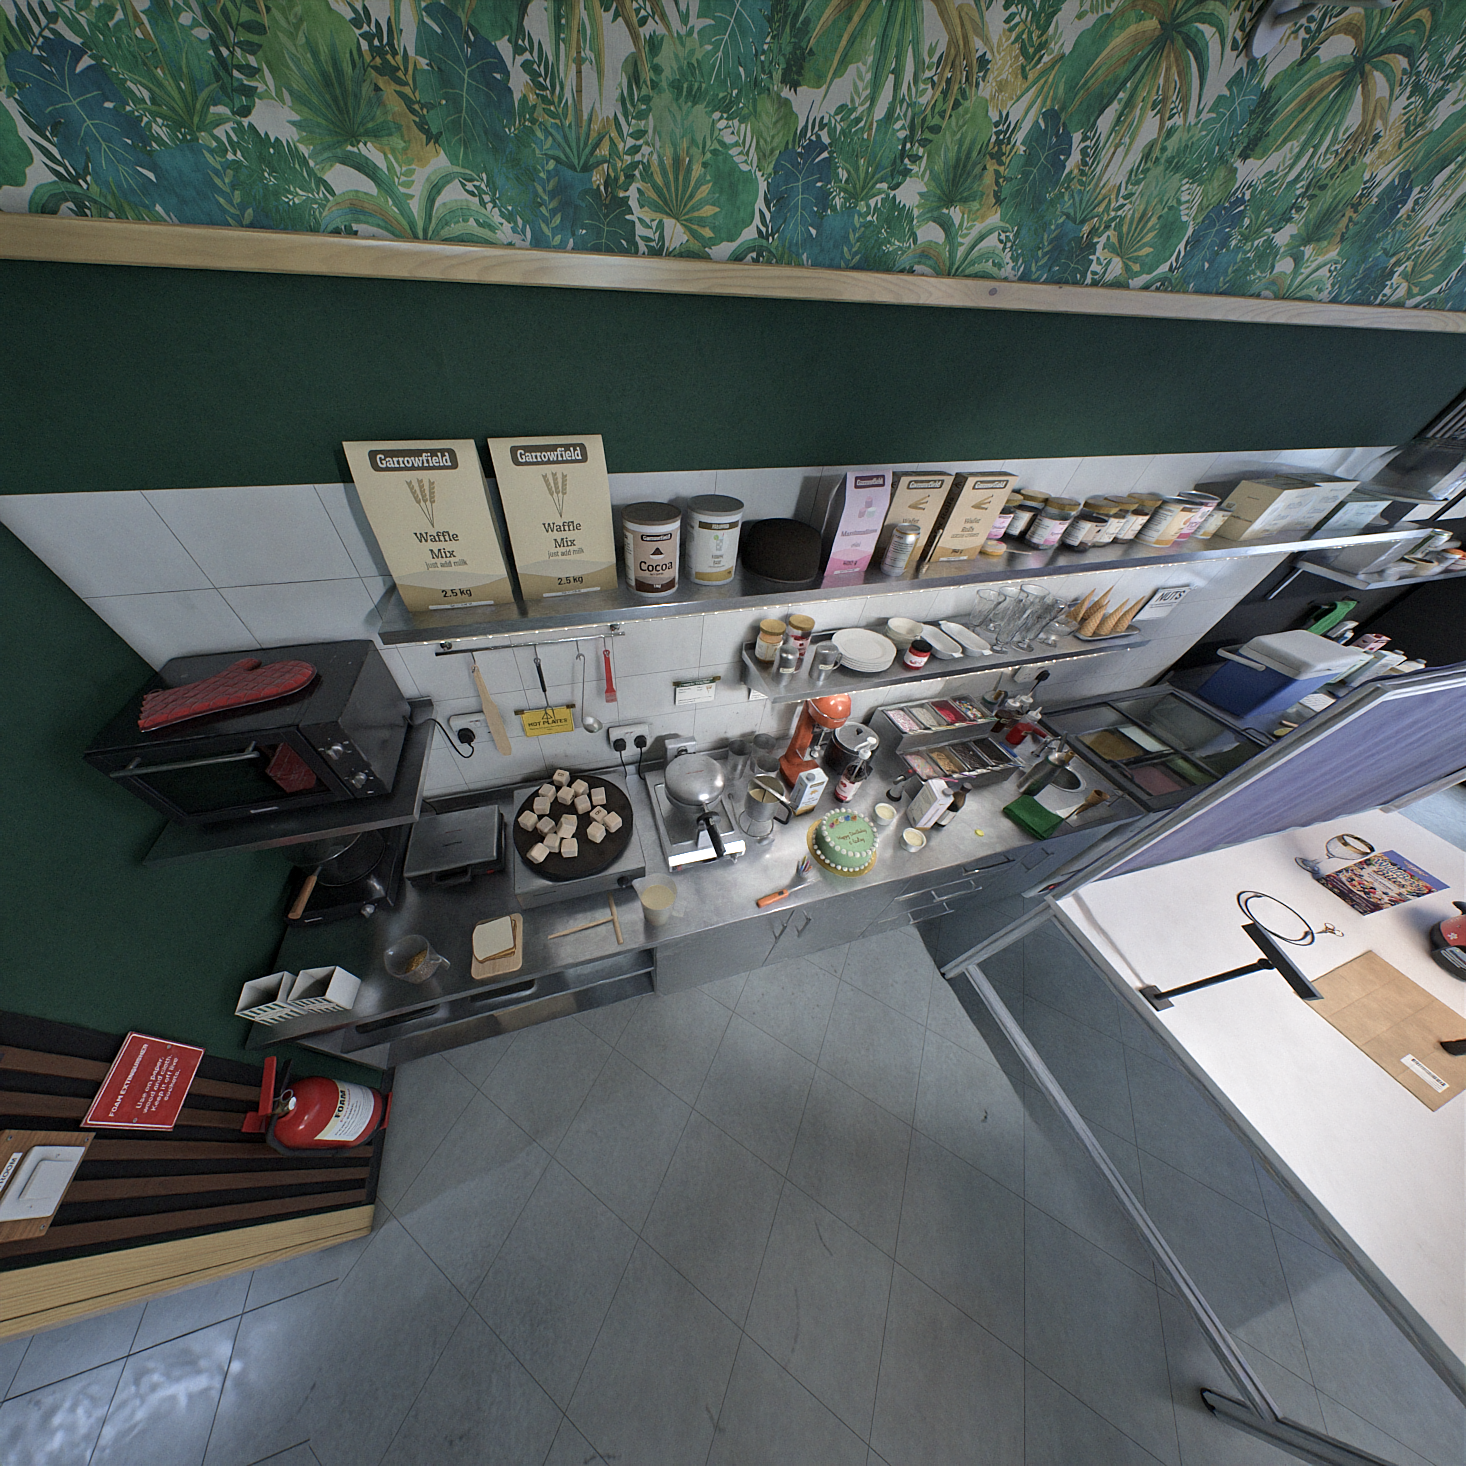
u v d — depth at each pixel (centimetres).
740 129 71.0
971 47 71.1
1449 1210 99.6
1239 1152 169.5
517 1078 178.8
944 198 83.0
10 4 51.0
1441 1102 113.3
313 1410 124.2
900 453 115.4
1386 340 128.7
